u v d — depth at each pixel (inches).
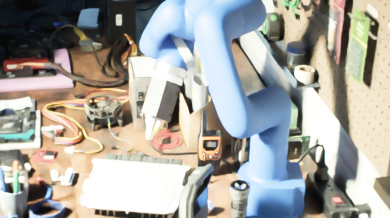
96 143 79.05
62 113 82.84
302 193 67.55
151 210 66.56
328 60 70.40
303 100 80.66
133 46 100.17
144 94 79.92
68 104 85.84
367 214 62.38
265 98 63.81
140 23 109.31
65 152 77.16
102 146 78.10
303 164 74.52
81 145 78.62
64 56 97.24
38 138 78.95
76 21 108.12
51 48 97.15
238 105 61.62
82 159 76.20
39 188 71.45
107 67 95.73
